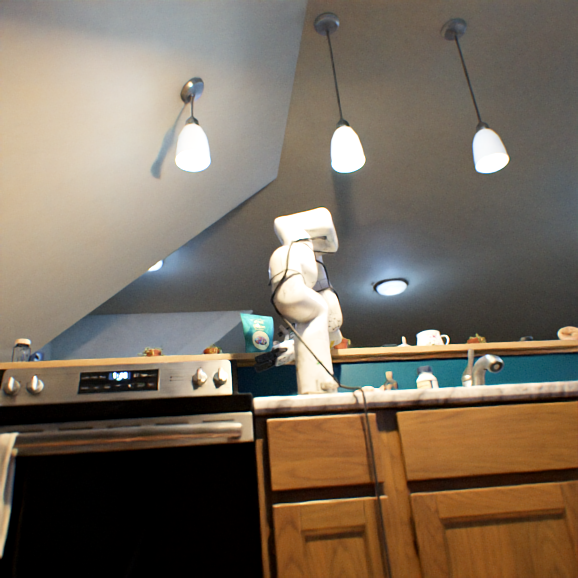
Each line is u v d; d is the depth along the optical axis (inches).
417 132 133.83
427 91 121.65
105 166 91.19
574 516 50.03
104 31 71.44
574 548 49.00
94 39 71.21
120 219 105.85
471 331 272.63
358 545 47.14
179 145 85.96
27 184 81.18
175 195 114.34
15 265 92.74
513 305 244.94
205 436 46.69
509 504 49.81
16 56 64.86
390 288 210.88
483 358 70.17
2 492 42.40
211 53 90.08
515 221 177.09
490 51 112.85
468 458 51.18
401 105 124.95
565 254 202.15
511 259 202.25
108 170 92.51
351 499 48.43
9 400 68.57
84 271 109.91
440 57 113.21
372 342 275.55
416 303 233.49
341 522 47.52
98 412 48.44
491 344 82.29
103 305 209.58
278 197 154.02
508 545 48.57
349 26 104.55
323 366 54.53
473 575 47.21
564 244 194.74
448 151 141.53
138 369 72.87
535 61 116.30
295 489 48.35
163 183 107.72
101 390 70.48
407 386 79.66
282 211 160.65
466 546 48.13
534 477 51.94
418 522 48.25
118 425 47.99
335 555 46.61
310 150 136.69
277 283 59.13
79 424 47.66
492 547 48.34
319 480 48.75
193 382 72.12
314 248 70.89
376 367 80.33
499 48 112.34
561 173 154.68
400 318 248.15
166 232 123.10
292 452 49.49
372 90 120.03
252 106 111.14
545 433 53.06
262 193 151.65
